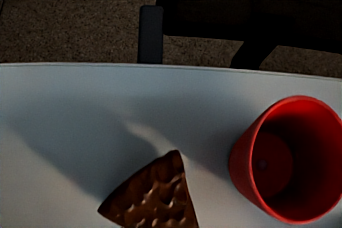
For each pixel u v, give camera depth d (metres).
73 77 0.344
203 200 0.341
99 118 0.340
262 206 0.245
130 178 0.267
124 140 0.340
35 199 0.317
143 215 0.259
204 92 0.361
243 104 0.365
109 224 0.323
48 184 0.321
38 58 1.096
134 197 0.261
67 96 0.340
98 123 0.339
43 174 0.322
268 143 0.347
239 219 0.342
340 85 0.389
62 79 0.342
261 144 0.345
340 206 0.361
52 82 0.340
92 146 0.335
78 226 0.318
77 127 0.336
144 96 0.351
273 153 0.345
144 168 0.270
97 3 1.161
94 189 0.327
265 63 1.210
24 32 1.105
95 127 0.338
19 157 0.321
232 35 0.653
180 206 0.266
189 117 0.354
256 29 0.624
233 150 0.323
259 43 0.676
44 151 0.327
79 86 0.343
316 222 0.353
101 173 0.331
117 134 0.340
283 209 0.282
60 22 1.129
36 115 0.332
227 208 0.342
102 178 0.330
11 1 1.117
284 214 0.258
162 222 0.259
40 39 1.109
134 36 1.157
